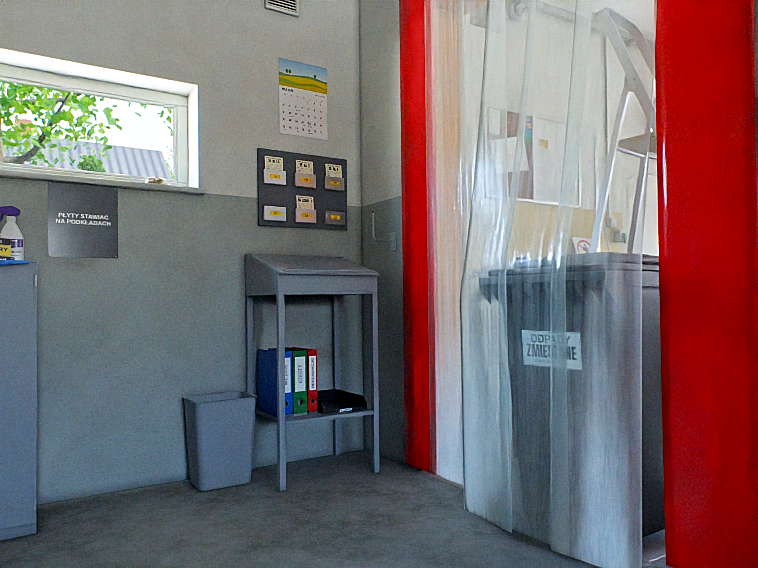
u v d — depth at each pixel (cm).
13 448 225.2
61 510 256.0
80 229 275.0
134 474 285.3
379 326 339.3
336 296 342.9
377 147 341.1
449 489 277.1
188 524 237.4
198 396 299.0
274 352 292.2
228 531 229.6
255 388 318.8
